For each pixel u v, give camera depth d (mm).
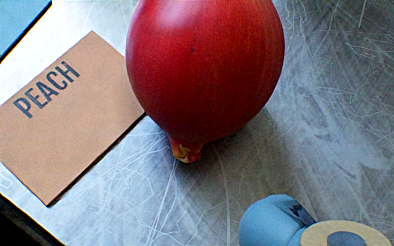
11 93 259
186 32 198
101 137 250
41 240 913
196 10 199
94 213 236
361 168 254
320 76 275
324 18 291
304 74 275
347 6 296
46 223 233
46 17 279
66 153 245
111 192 241
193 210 240
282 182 249
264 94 216
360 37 287
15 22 274
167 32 201
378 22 293
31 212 235
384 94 273
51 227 232
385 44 287
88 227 233
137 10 217
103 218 236
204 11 199
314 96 270
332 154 257
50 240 245
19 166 241
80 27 278
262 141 257
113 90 261
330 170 253
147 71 208
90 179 243
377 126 265
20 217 259
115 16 282
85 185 242
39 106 254
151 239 233
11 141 246
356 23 291
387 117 267
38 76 261
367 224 243
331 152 257
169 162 249
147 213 238
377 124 265
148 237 233
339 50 283
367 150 259
